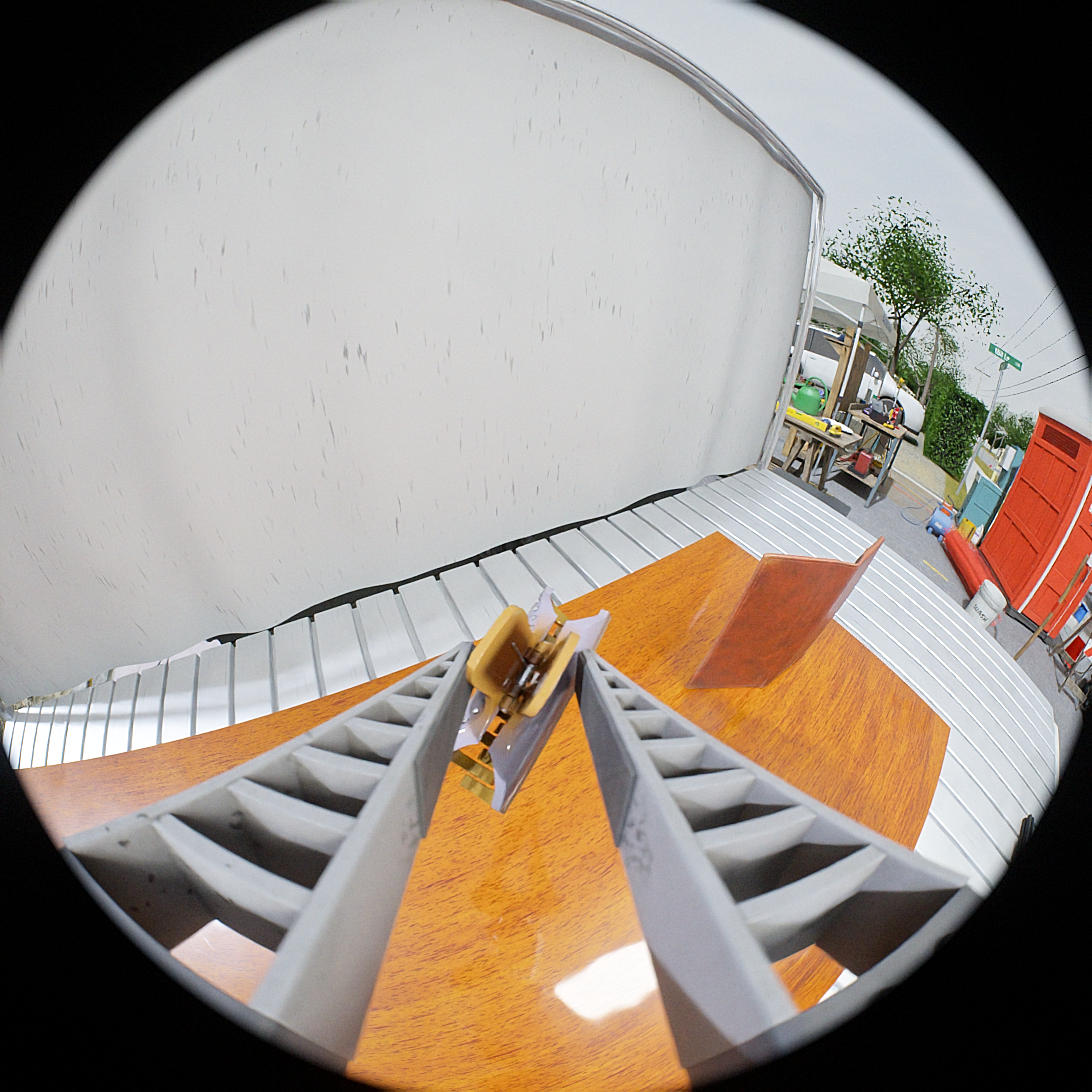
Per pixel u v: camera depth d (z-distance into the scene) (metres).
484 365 0.360
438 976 0.118
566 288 0.355
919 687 0.302
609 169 0.275
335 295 0.241
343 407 0.305
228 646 0.330
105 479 0.175
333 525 0.371
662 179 0.301
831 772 0.243
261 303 0.210
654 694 0.340
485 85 0.156
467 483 0.432
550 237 0.307
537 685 0.101
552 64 0.156
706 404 0.604
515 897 0.182
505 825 0.232
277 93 0.080
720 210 0.372
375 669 0.344
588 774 0.272
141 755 0.181
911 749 0.233
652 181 0.299
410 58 0.106
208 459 0.241
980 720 0.218
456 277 0.285
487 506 0.473
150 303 0.134
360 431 0.326
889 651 0.362
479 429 0.401
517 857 0.210
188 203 0.106
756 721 0.306
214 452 0.243
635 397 0.496
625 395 0.484
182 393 0.196
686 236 0.375
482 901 0.177
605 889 0.188
